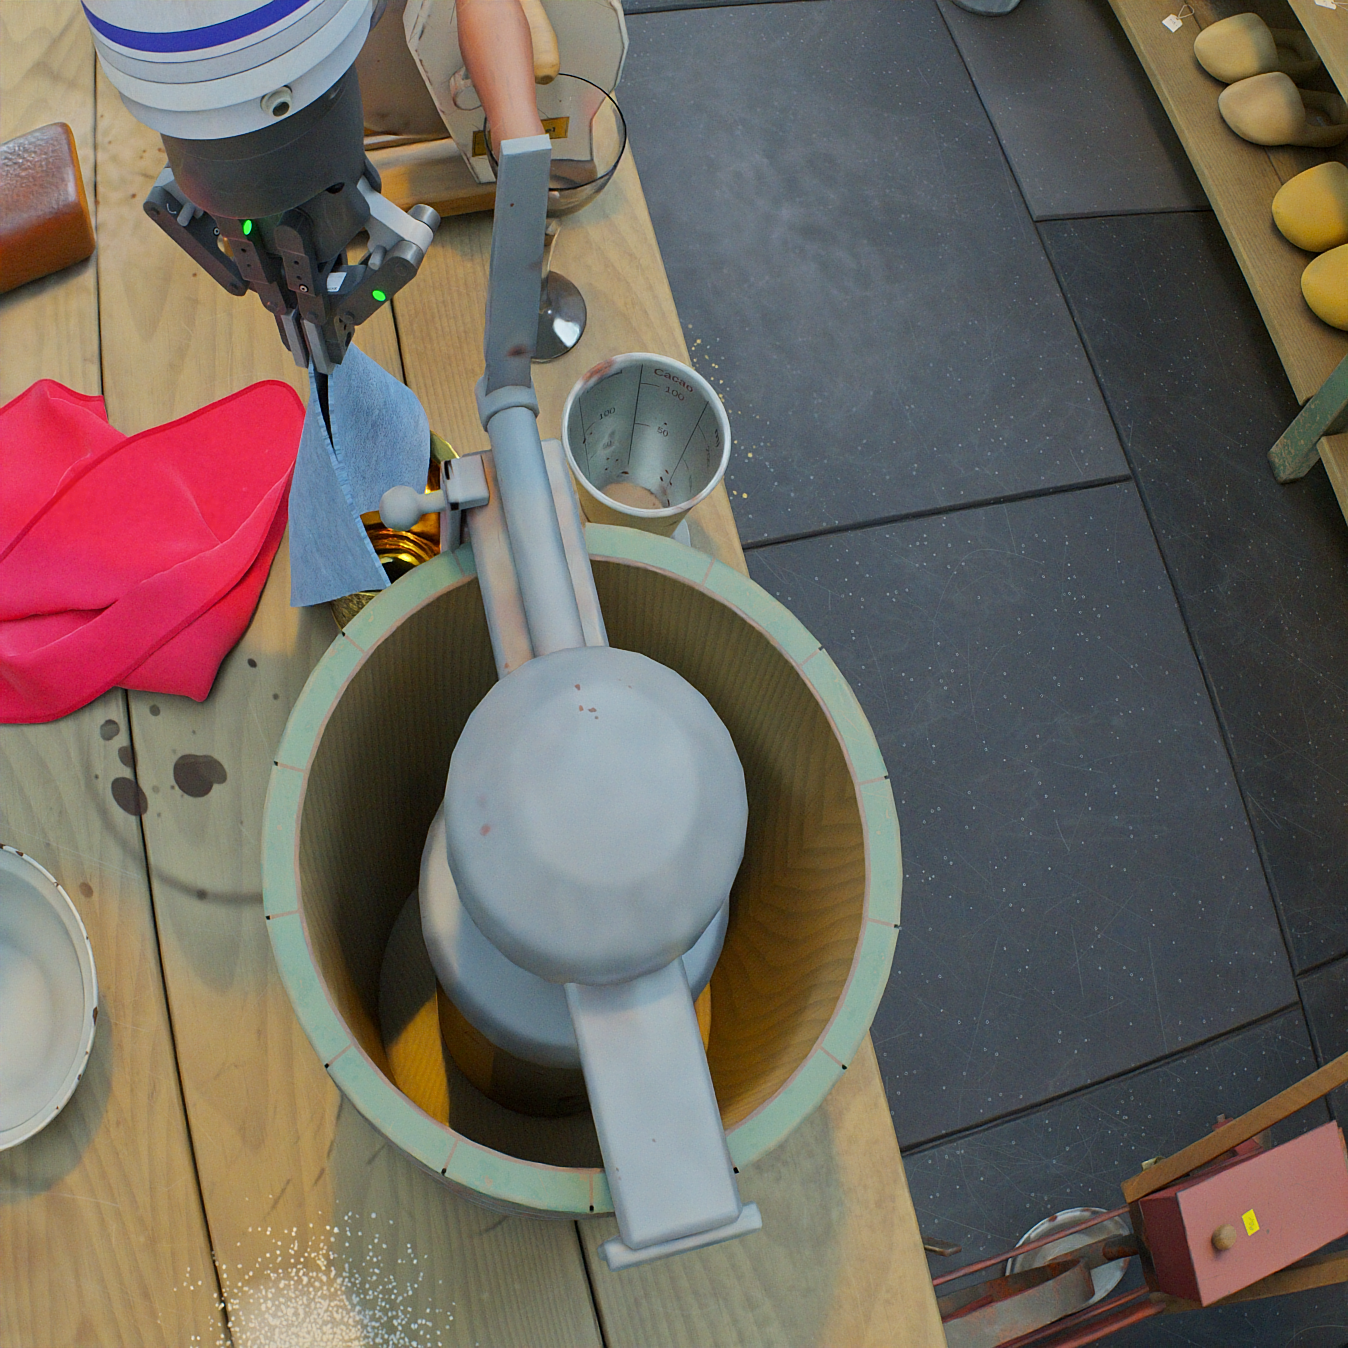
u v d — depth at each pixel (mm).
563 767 463
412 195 902
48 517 807
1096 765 1716
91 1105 718
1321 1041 1632
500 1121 730
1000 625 1763
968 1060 1572
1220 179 1919
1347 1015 1648
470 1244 725
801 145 1984
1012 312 1933
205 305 894
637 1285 729
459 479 532
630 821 460
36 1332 669
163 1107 725
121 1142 714
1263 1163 1156
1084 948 1634
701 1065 480
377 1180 729
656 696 483
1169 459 1888
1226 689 1779
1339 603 1853
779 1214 752
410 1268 716
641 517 763
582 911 458
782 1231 749
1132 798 1708
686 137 1960
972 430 1855
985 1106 1556
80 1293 681
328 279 585
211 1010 747
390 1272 713
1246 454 1913
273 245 555
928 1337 737
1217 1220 1134
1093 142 2077
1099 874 1668
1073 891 1657
